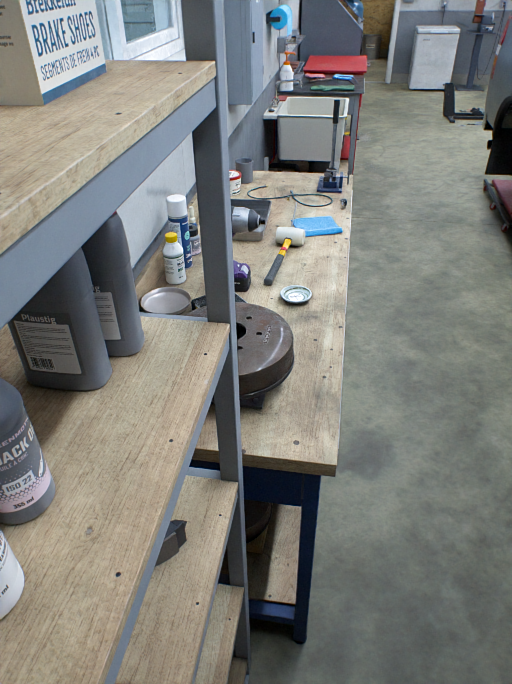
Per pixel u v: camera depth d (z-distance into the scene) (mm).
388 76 8618
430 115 6943
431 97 7796
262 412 1214
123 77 515
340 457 2262
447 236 3995
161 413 648
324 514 2033
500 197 4408
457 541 1931
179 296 1601
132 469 578
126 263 671
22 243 263
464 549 1905
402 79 8622
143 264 1619
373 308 3204
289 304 1586
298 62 4467
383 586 1799
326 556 1892
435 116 6897
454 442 2320
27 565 488
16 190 268
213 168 664
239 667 1492
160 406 658
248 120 3087
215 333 783
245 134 3035
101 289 673
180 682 748
